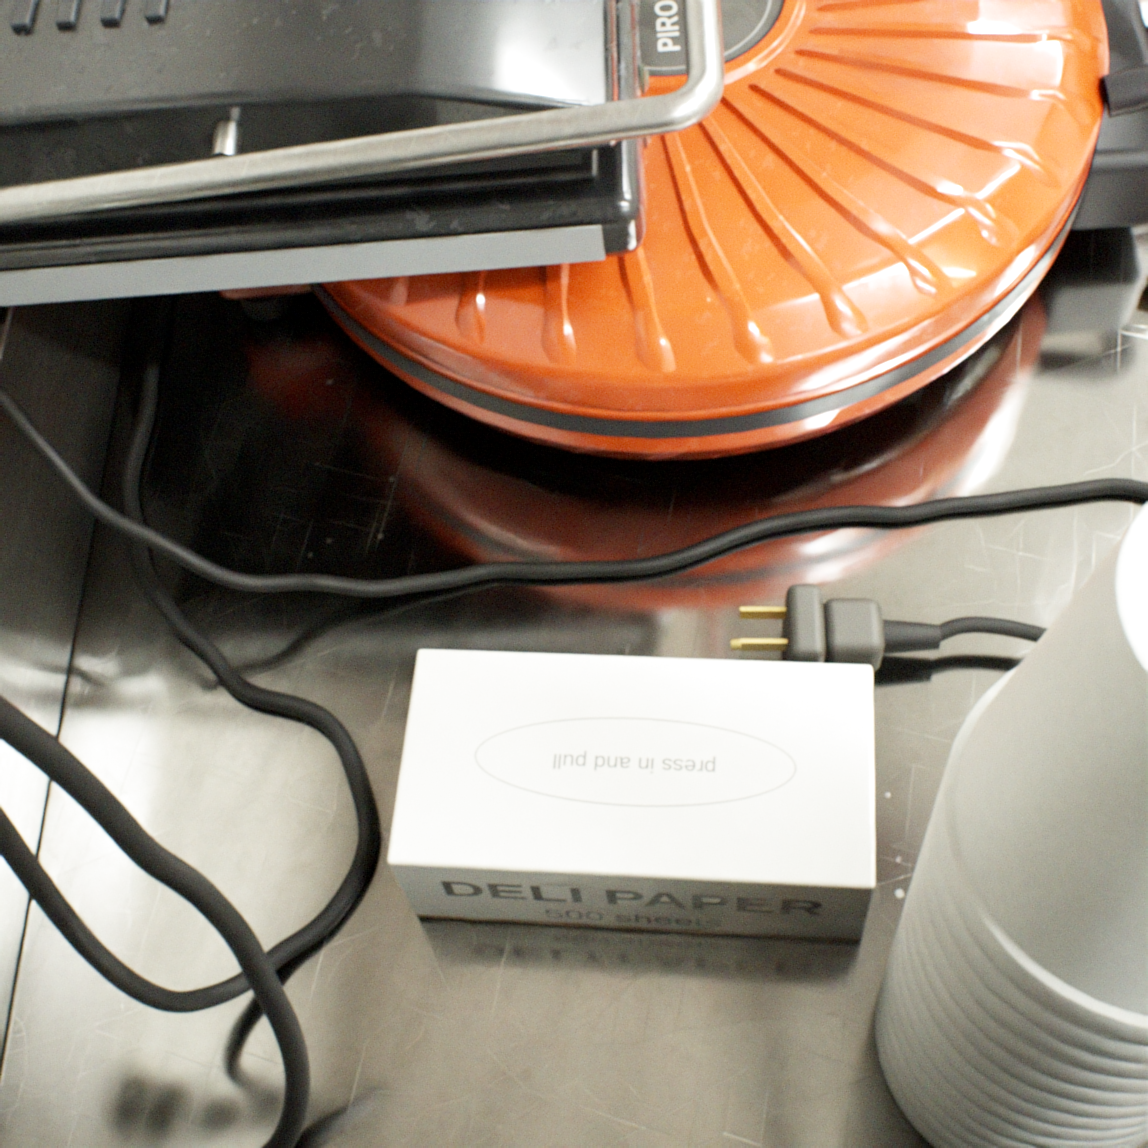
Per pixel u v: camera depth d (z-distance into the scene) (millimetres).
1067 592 580
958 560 590
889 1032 471
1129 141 612
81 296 528
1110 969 312
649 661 519
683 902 501
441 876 499
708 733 505
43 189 468
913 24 587
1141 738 262
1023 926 324
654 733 506
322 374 662
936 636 557
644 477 621
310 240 508
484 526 617
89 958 452
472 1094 509
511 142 447
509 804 499
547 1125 502
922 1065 441
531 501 621
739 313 536
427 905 526
